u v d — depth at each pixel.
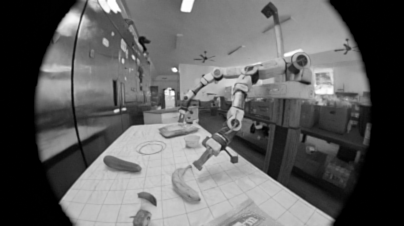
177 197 0.268
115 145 0.574
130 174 0.344
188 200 0.259
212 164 0.437
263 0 1.810
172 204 0.242
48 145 0.220
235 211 0.184
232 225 0.144
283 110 0.692
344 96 2.846
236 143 2.549
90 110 0.565
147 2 1.901
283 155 0.687
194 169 0.404
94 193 0.217
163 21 2.796
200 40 4.206
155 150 0.553
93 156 0.547
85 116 0.511
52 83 0.249
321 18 1.634
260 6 2.042
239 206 0.196
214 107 4.323
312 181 1.014
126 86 1.248
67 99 0.357
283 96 0.461
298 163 1.267
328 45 2.725
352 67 2.331
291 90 0.426
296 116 0.614
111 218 0.163
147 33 3.335
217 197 0.269
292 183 1.093
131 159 0.446
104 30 0.606
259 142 2.163
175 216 0.207
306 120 1.002
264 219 0.137
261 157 1.848
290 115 0.643
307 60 0.371
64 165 0.292
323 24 1.814
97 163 0.368
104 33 0.617
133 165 0.352
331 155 1.226
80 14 0.303
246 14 2.463
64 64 0.306
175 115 1.756
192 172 0.385
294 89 0.419
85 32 0.403
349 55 2.264
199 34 3.729
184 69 7.519
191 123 1.145
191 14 2.585
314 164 0.946
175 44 4.471
